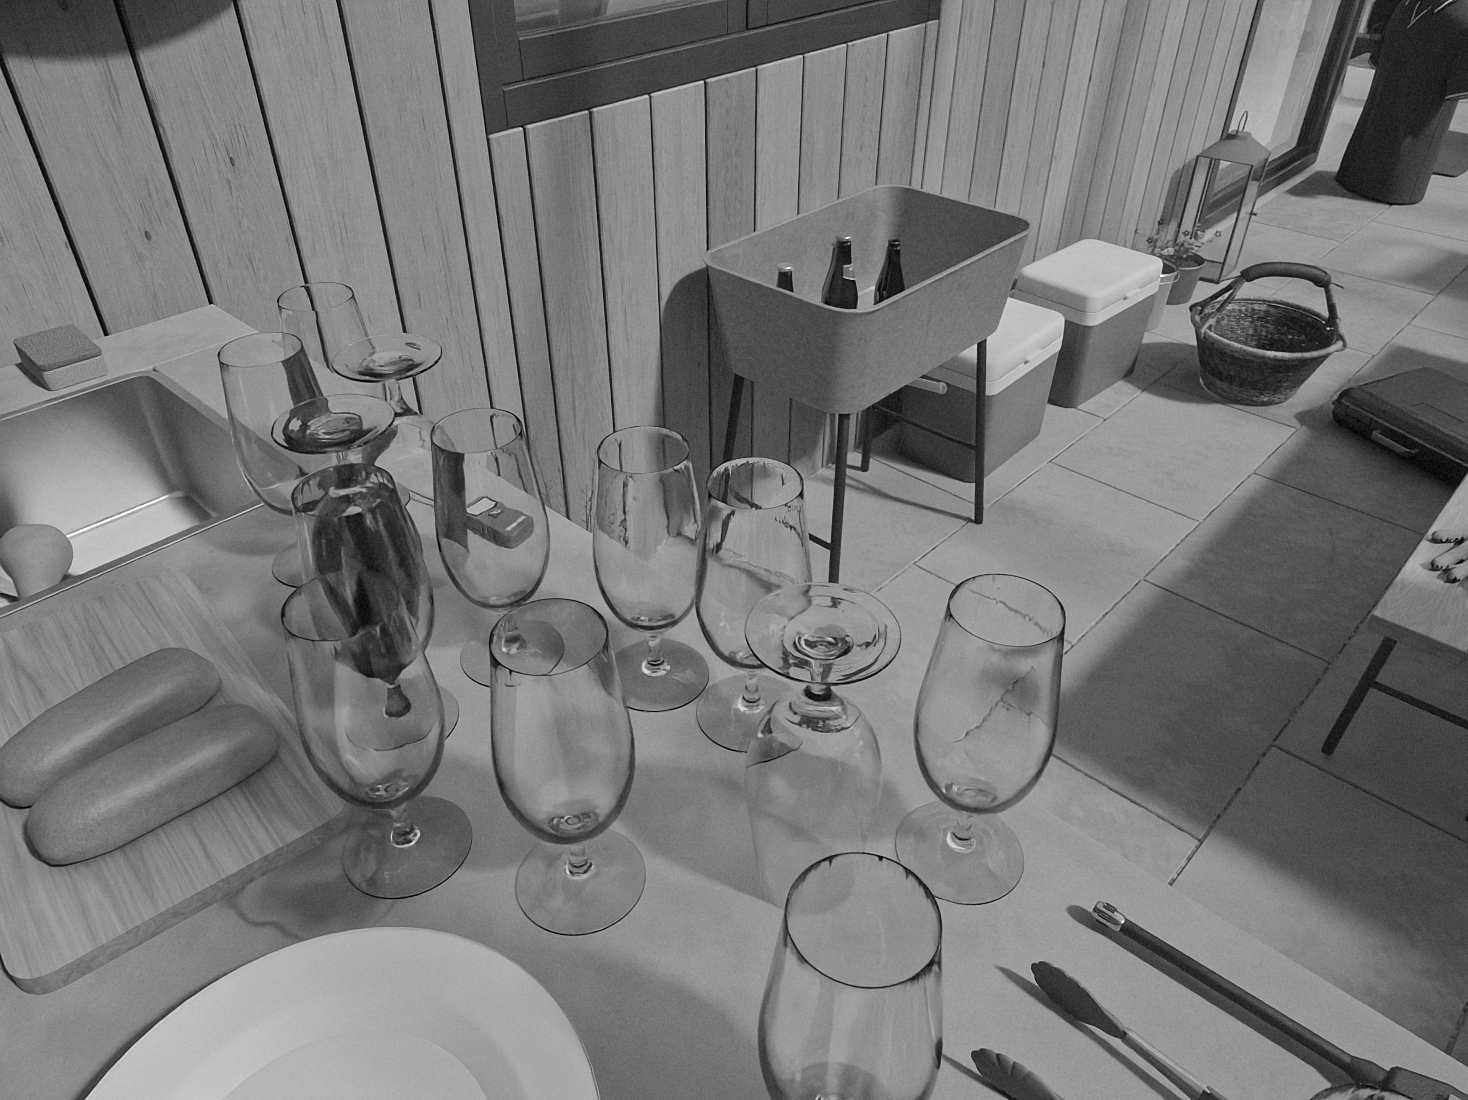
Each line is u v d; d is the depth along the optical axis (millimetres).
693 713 788
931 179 2562
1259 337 3146
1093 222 3310
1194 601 2311
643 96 1825
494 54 1592
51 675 801
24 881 655
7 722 762
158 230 1348
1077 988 587
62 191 1256
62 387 1194
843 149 2273
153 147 1306
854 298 1998
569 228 1821
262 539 966
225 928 646
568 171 1771
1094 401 3024
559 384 1952
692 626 867
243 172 1394
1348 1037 590
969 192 2719
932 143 2503
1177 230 3536
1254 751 1963
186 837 680
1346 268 3788
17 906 641
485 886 668
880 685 2104
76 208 1273
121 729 719
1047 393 2787
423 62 1511
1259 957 628
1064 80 2829
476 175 1647
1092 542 2484
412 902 659
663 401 2191
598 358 1997
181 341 1293
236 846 674
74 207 1271
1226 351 2905
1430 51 3999
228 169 1379
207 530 977
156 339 1297
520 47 1636
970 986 613
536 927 645
